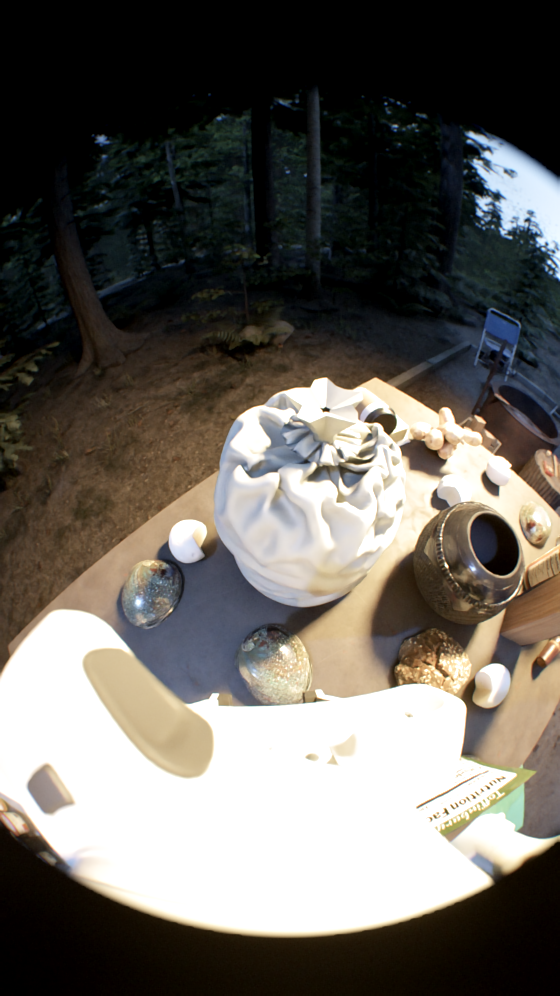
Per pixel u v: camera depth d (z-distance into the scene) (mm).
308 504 173
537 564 316
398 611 341
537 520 371
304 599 317
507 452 1613
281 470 189
